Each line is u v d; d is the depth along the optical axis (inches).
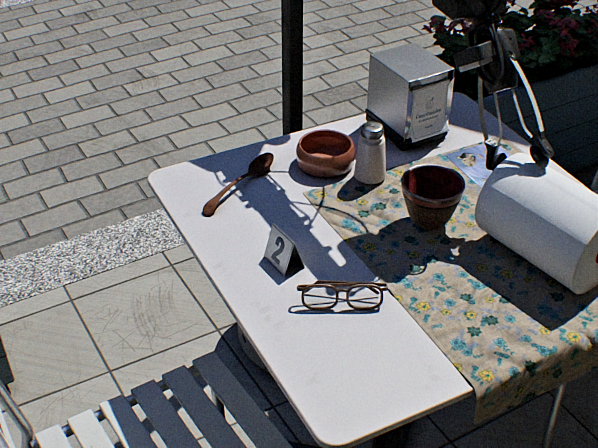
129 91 130.78
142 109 126.43
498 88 52.62
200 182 60.84
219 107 126.80
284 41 74.26
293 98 77.25
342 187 60.31
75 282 95.96
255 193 59.80
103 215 106.02
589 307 50.62
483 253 54.58
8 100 129.01
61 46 143.50
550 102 100.90
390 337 48.82
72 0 159.14
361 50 141.70
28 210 106.83
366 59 139.13
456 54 50.74
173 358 86.91
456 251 54.80
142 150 117.64
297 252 52.57
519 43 100.66
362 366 47.06
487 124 67.22
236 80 133.37
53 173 113.30
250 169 61.66
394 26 149.26
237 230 56.53
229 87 131.60
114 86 132.08
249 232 56.37
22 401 82.05
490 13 50.94
